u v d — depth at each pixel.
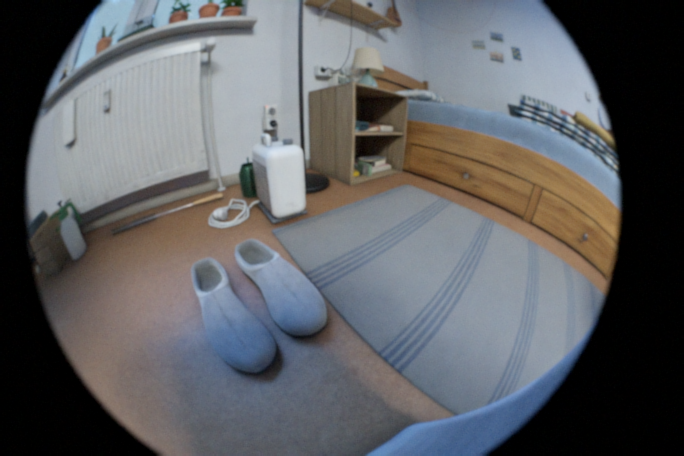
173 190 0.746
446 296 0.301
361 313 0.296
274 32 0.704
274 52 0.766
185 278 0.351
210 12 0.426
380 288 0.346
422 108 0.894
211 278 0.351
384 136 1.126
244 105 0.816
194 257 0.422
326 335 0.264
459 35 0.933
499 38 0.597
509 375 0.088
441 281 0.340
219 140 0.814
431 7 0.950
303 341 0.253
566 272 0.182
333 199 0.750
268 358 0.198
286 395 0.163
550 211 0.380
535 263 0.292
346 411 0.140
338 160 0.911
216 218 0.589
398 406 0.134
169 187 0.733
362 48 0.822
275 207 0.548
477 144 0.680
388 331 0.256
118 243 0.413
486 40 0.731
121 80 0.306
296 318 0.250
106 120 0.330
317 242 0.493
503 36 0.545
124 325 0.173
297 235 0.522
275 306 0.269
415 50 1.314
